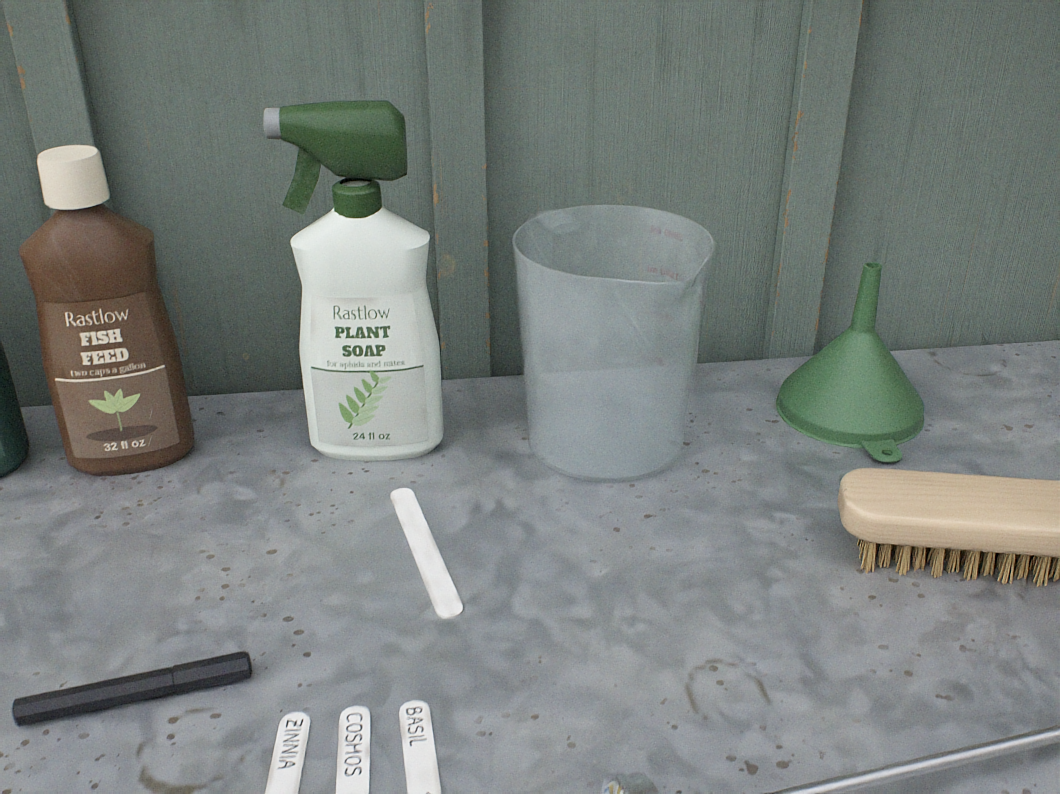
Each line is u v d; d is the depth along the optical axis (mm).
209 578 728
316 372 813
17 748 601
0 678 648
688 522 780
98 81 834
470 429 891
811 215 947
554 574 730
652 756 595
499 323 979
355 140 736
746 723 616
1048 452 859
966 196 977
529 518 785
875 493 723
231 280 927
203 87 846
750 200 952
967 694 635
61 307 762
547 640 675
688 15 867
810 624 687
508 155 904
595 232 948
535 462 849
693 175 934
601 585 720
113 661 660
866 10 883
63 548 756
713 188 942
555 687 640
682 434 866
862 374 867
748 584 721
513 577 728
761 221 963
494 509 795
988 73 923
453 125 868
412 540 760
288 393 944
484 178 893
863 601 706
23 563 742
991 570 726
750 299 1000
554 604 704
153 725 616
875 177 957
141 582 724
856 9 864
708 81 895
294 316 950
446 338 960
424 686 641
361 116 731
